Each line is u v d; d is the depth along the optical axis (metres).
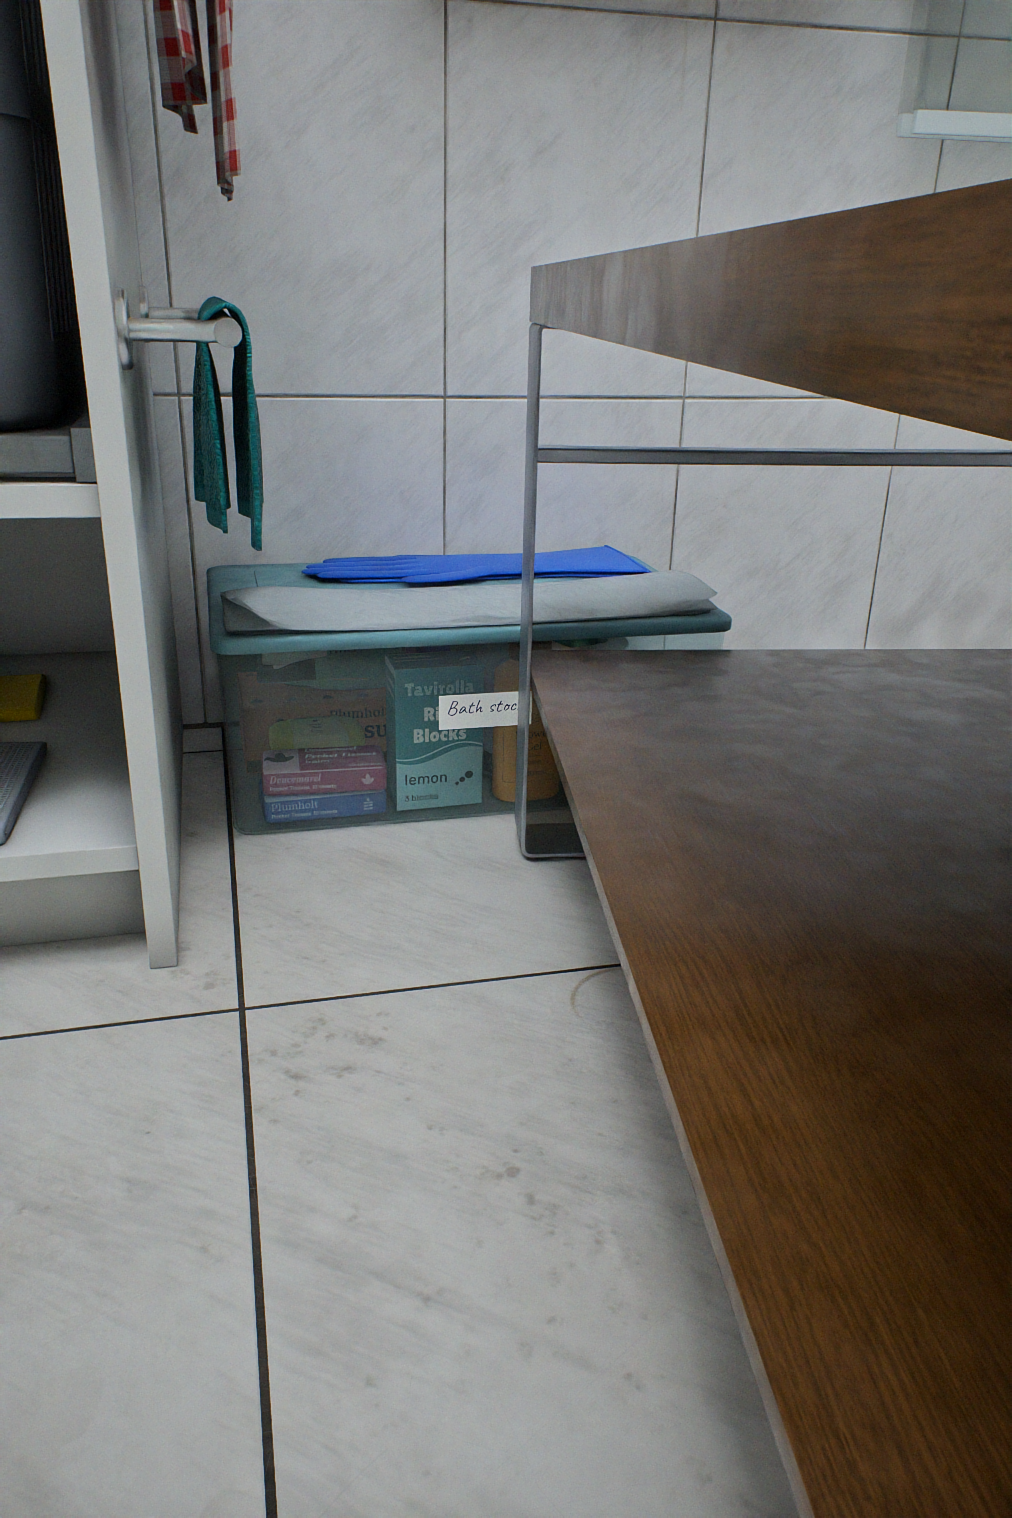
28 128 0.622
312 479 1.144
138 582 0.684
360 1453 0.462
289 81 1.017
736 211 1.148
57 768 0.865
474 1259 0.553
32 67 0.642
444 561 1.130
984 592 1.380
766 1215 0.362
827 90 1.128
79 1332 0.512
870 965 0.499
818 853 0.599
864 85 1.134
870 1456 0.289
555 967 0.793
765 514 1.275
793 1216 0.362
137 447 0.758
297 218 1.057
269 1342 0.508
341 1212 0.579
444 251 1.098
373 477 1.157
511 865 0.933
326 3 1.003
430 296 1.108
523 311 1.134
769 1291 0.335
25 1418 0.474
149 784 0.732
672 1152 0.625
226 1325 0.516
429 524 1.189
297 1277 0.541
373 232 1.076
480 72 1.050
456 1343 0.510
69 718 0.965
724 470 1.244
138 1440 0.466
